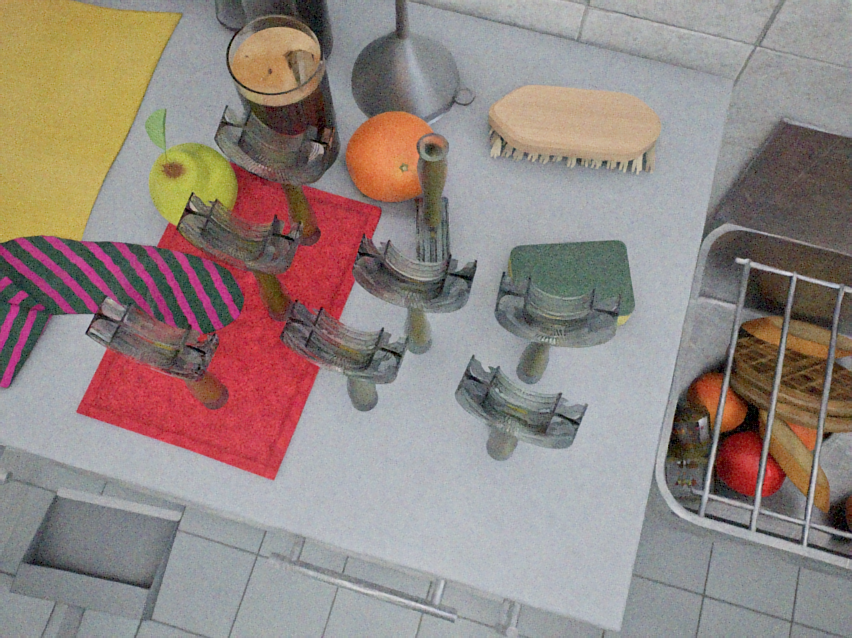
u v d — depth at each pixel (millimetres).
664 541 1491
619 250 684
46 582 1416
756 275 1101
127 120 758
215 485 653
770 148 853
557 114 711
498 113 711
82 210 729
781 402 1002
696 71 779
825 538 1080
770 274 1089
